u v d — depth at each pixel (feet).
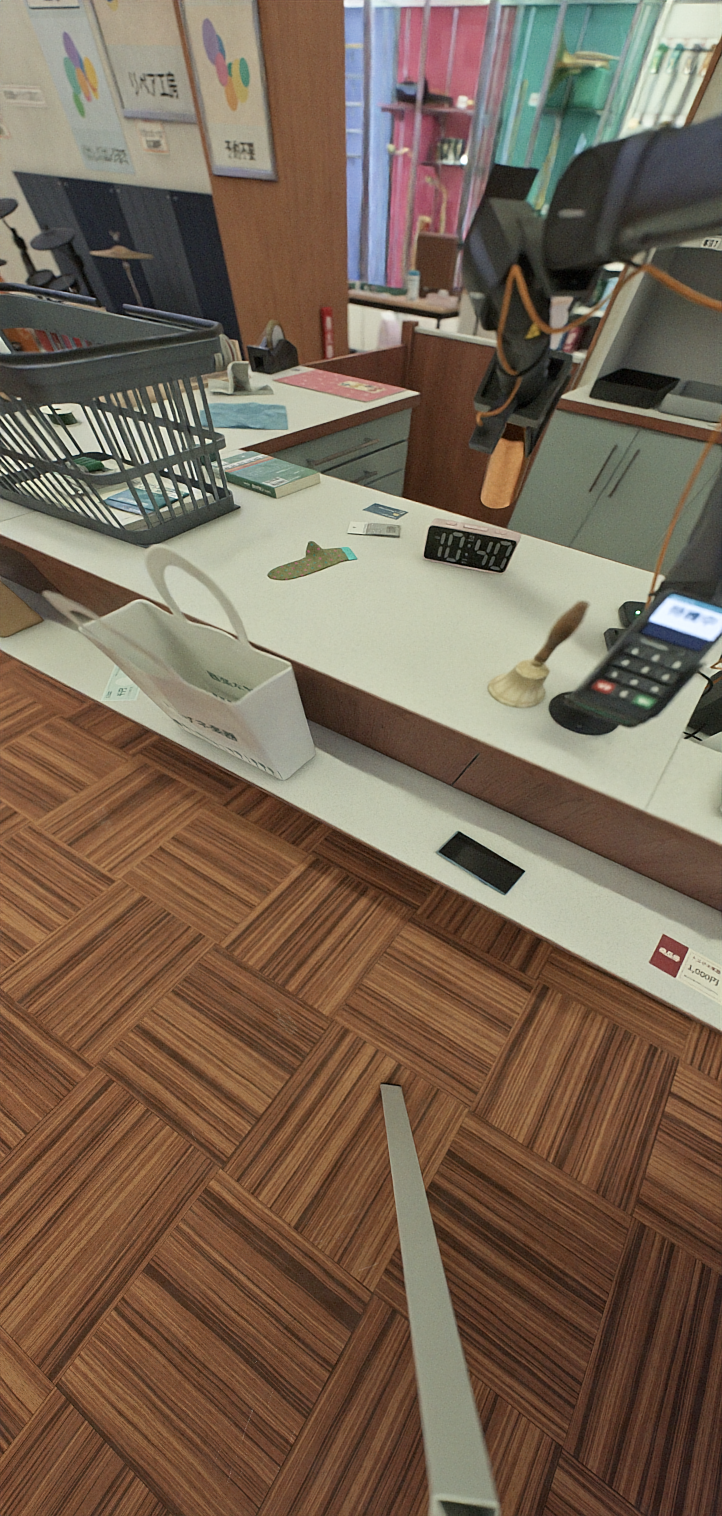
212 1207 2.632
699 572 1.274
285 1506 2.056
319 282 6.492
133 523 2.045
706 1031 3.358
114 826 4.090
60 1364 2.258
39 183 7.129
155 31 5.094
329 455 3.548
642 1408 2.284
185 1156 2.760
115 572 1.921
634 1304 2.499
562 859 2.065
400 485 4.650
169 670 1.291
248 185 5.548
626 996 3.473
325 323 6.941
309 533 2.234
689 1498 2.133
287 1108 2.931
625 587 2.101
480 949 3.622
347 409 3.476
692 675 1.096
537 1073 3.132
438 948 3.607
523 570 2.139
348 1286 2.476
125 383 1.506
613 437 4.366
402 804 2.195
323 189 5.722
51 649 2.724
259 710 1.491
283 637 1.721
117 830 4.068
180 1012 3.226
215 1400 2.221
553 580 2.100
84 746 4.622
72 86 5.898
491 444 1.540
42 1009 3.186
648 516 4.839
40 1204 2.597
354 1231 2.607
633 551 5.258
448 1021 3.294
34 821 4.072
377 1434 2.189
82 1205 2.604
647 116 9.227
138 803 4.251
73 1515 2.010
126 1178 2.684
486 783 2.017
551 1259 2.586
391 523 2.353
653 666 1.159
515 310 1.189
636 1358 2.383
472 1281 2.515
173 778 4.448
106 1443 2.128
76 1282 2.426
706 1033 3.349
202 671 2.046
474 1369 2.328
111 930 3.539
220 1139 2.818
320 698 2.120
